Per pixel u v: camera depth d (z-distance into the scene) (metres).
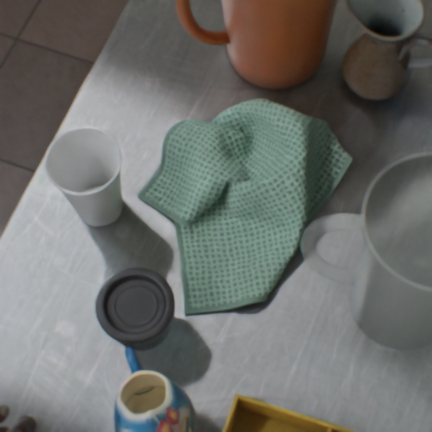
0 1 2.131
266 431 0.800
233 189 0.871
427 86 0.949
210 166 0.872
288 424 0.802
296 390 0.819
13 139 1.974
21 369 0.835
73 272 0.873
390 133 0.927
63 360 0.837
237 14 0.852
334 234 0.882
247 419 0.805
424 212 0.889
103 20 2.099
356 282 0.860
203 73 0.964
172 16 0.996
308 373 0.825
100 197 0.822
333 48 0.972
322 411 0.810
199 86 0.957
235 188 0.868
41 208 0.903
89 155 0.862
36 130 1.981
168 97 0.953
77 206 0.843
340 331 0.841
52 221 0.896
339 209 0.893
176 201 0.890
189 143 0.891
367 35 0.858
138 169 0.918
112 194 0.836
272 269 0.853
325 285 0.860
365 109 0.940
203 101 0.949
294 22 0.838
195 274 0.865
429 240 0.876
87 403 0.820
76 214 0.899
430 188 0.899
